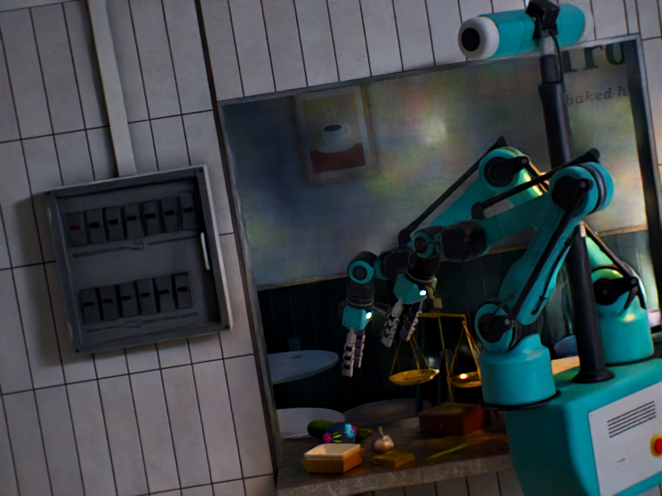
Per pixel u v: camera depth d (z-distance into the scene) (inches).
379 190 329.43
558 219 114.76
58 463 144.07
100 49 139.31
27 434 143.76
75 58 140.34
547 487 122.31
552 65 122.32
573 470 119.01
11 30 140.03
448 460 137.19
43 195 141.55
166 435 143.94
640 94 142.29
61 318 142.71
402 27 140.41
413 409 246.03
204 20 140.13
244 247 142.14
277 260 330.68
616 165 329.52
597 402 120.62
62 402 143.50
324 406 333.57
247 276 142.41
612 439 121.67
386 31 140.43
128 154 140.29
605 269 129.39
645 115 141.55
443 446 142.49
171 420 143.80
